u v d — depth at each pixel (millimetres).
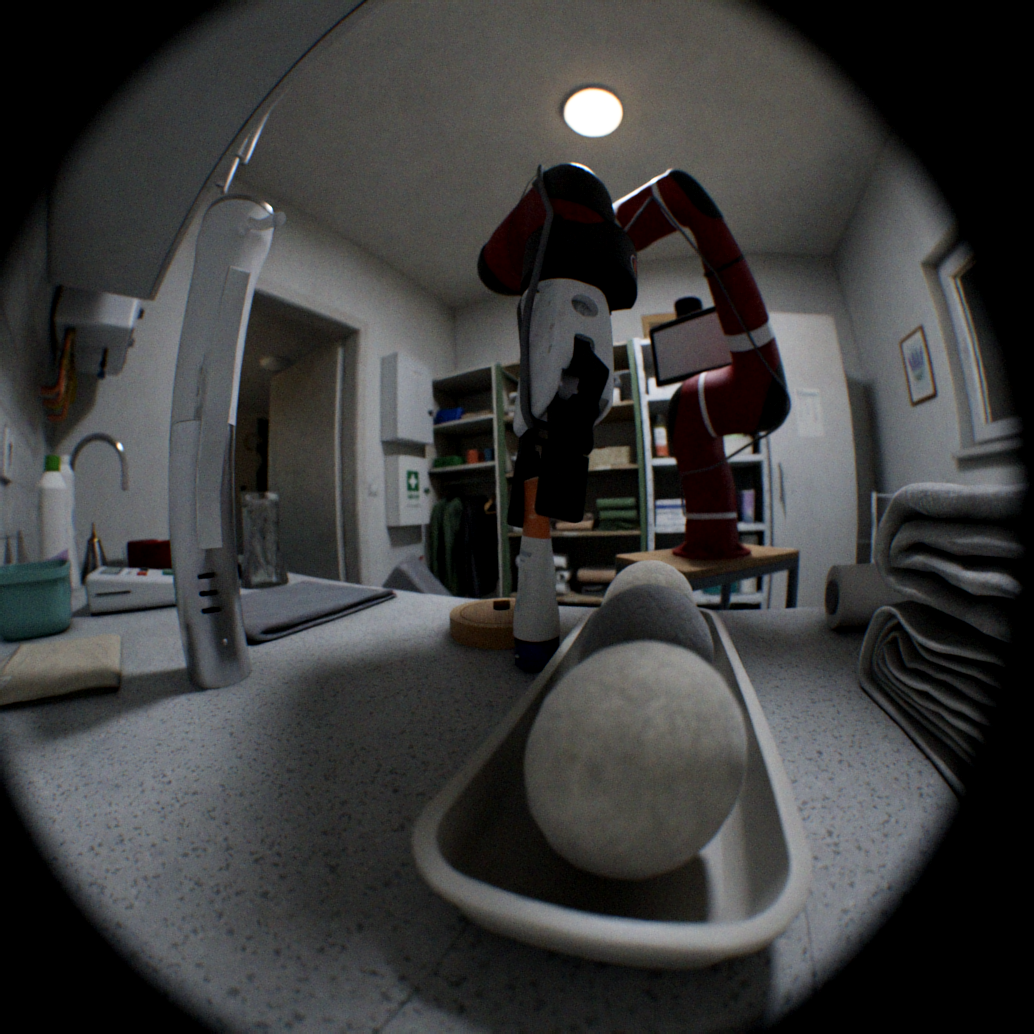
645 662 81
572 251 243
